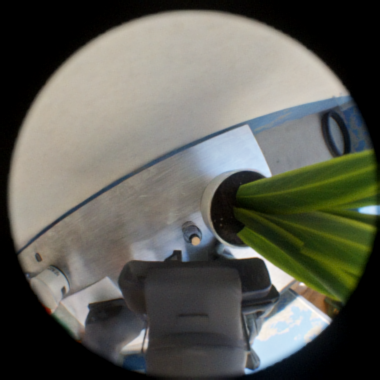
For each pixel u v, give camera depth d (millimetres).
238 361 69
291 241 123
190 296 91
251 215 216
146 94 109
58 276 322
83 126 100
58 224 354
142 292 155
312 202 102
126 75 75
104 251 379
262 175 288
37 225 261
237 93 187
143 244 394
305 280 121
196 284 93
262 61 111
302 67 133
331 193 78
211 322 90
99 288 371
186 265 214
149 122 168
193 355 70
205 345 78
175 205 400
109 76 67
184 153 396
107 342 256
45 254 346
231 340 86
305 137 1415
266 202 183
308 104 506
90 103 80
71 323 363
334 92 357
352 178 57
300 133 1402
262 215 201
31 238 328
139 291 155
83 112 84
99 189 367
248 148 419
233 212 292
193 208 407
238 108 266
